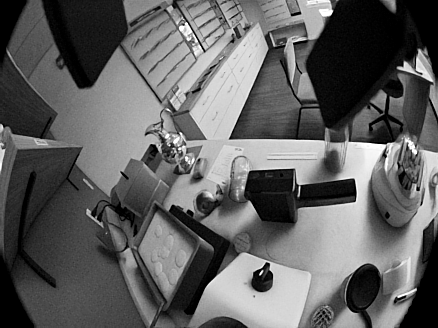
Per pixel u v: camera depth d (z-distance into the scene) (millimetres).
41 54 385
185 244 313
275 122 1817
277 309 127
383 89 563
